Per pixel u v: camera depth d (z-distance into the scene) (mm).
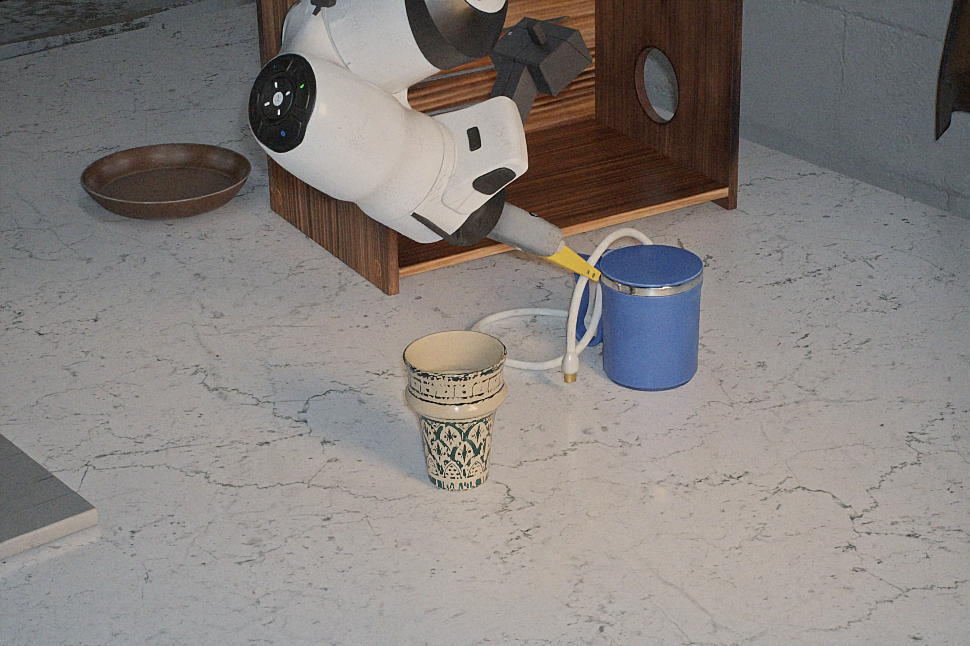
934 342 1871
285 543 1585
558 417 1758
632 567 1542
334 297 1989
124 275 2048
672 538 1578
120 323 1948
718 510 1614
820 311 1935
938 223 2118
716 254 2060
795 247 2072
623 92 2283
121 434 1749
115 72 2620
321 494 1651
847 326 1905
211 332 1925
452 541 1581
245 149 2360
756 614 1482
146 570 1554
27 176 2299
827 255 2052
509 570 1542
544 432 1735
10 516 1602
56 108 2502
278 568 1553
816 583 1517
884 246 2069
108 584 1538
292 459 1703
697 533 1584
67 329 1939
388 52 1548
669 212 2161
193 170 2288
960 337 1879
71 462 1707
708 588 1514
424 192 1574
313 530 1601
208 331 1928
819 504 1618
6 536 1575
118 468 1696
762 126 3103
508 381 1821
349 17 1553
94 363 1873
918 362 1836
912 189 2896
